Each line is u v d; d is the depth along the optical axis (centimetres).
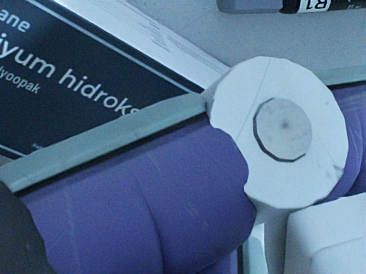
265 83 7.2
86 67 18.2
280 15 22.8
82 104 19.0
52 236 5.8
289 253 29.8
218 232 6.7
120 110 19.6
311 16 23.2
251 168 6.8
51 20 17.0
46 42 17.4
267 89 7.1
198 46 22.7
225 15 22.2
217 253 6.9
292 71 7.3
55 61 17.8
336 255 26.7
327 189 7.1
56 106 18.8
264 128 6.9
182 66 19.9
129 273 6.2
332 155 7.2
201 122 6.8
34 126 19.0
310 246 27.4
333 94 7.6
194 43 22.6
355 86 7.8
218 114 6.8
